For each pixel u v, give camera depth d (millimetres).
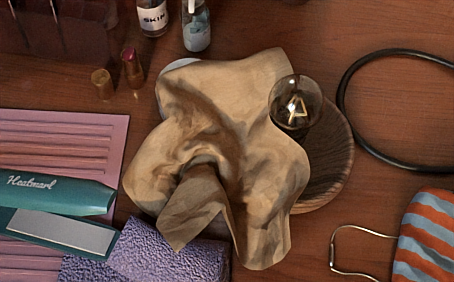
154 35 676
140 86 646
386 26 702
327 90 654
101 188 497
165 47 680
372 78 663
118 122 624
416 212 558
